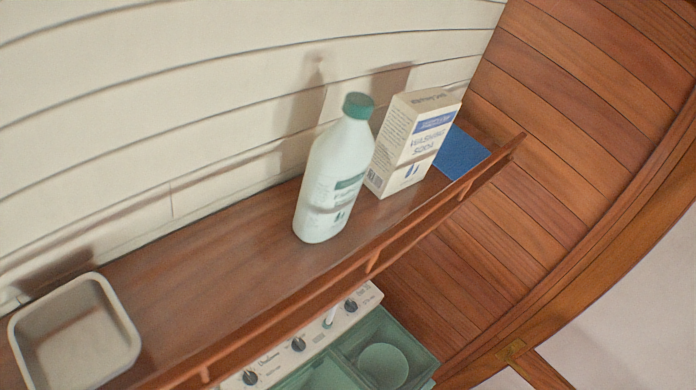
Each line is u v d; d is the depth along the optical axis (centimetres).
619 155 65.6
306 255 48.4
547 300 89.6
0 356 24.2
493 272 101.3
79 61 22.7
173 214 43.2
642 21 51.3
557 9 64.0
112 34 23.6
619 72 59.6
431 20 56.2
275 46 38.7
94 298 33.4
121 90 27.6
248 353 36.9
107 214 34.7
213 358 29.1
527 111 78.7
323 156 40.4
